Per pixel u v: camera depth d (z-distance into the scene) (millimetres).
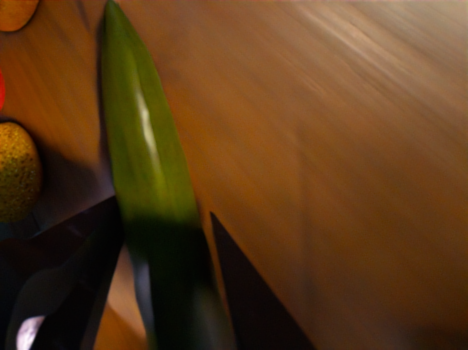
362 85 66
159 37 103
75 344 65
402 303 63
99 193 126
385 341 65
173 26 99
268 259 81
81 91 132
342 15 68
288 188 77
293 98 76
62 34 140
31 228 164
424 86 60
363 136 66
